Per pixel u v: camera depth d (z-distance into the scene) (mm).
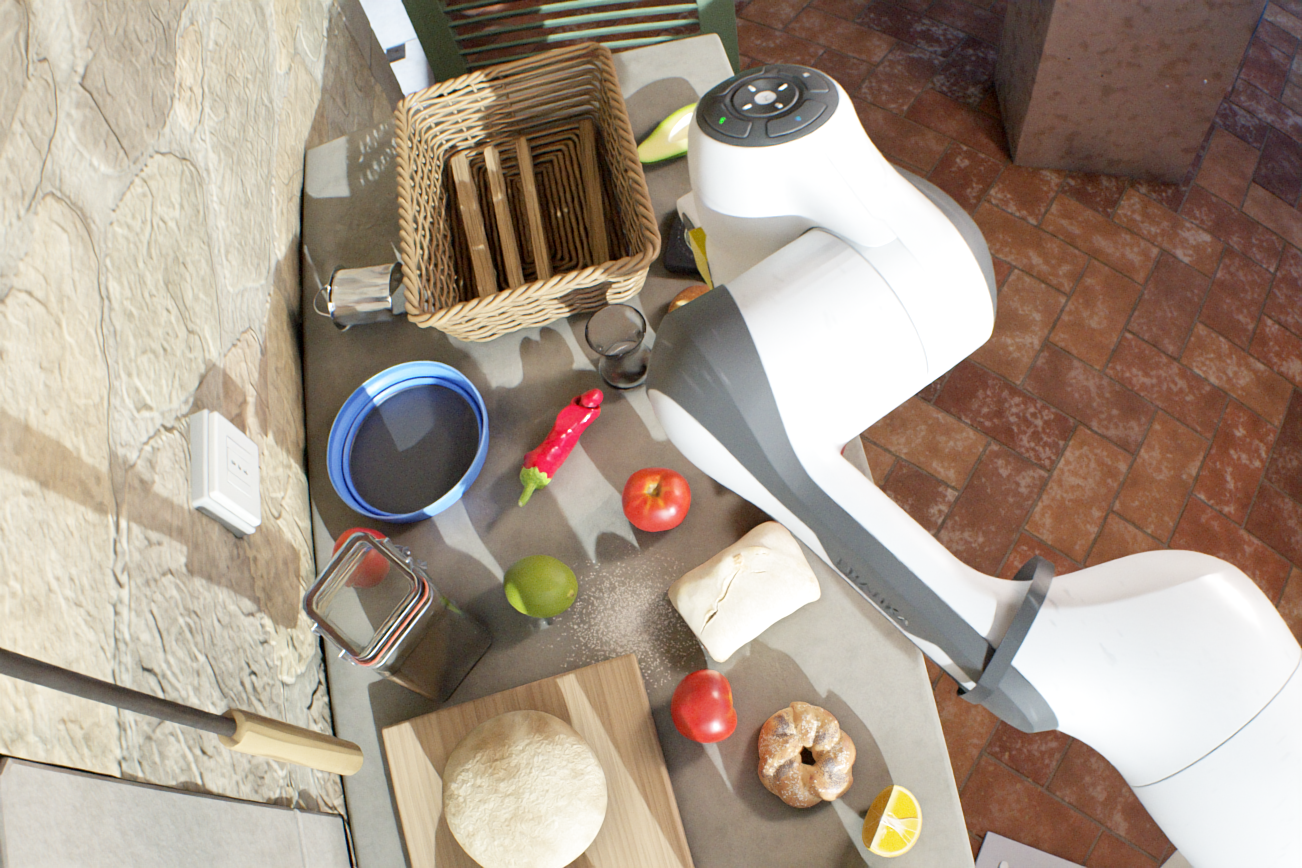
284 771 820
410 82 2238
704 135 408
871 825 857
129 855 550
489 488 978
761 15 2185
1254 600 388
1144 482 1845
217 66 842
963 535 1854
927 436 1900
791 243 437
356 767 807
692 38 1091
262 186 959
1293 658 382
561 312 984
